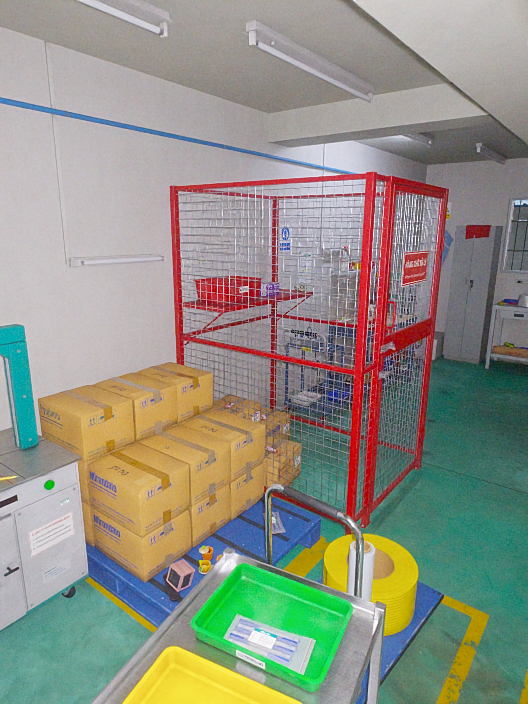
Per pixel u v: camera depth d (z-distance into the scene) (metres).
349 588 1.696
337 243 4.913
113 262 2.718
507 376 5.803
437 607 2.239
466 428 4.268
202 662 0.971
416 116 3.055
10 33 2.181
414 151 5.451
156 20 1.980
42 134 2.367
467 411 4.669
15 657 1.961
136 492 2.085
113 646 2.016
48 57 2.319
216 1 1.890
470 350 6.313
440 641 2.054
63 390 2.683
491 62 1.337
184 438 2.576
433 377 5.740
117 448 2.452
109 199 2.723
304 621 1.119
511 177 5.984
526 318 5.705
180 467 2.262
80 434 2.272
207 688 0.954
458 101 2.891
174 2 1.901
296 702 0.890
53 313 2.562
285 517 2.685
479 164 6.175
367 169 5.182
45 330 2.542
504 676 1.895
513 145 5.017
